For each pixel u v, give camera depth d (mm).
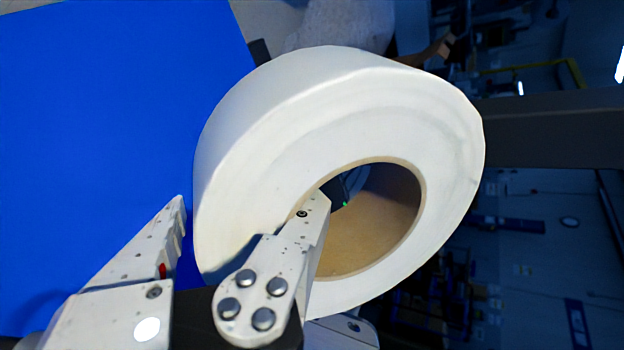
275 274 82
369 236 177
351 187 633
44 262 153
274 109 92
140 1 191
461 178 147
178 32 215
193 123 229
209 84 241
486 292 5775
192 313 78
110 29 177
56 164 156
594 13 10748
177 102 216
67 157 160
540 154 247
